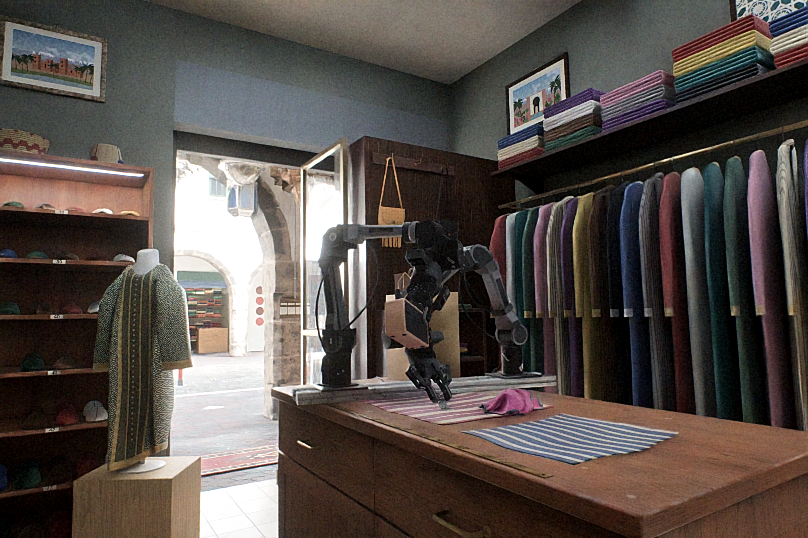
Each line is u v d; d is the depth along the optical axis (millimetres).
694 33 2586
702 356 2064
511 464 757
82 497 2073
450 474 882
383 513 1068
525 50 3594
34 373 2333
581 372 2572
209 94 3266
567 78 3243
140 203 2989
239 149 3553
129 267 2284
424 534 941
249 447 4399
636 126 2484
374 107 3919
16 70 2727
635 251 2339
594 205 2495
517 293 2900
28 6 2790
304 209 3656
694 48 2248
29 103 2753
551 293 2655
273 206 5713
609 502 602
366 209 2953
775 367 1844
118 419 2157
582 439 902
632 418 1073
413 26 3452
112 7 3013
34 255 2384
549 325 2746
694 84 2242
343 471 1234
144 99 3061
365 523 1132
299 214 5877
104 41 2955
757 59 2036
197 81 3234
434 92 4248
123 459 2158
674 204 2246
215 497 3175
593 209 2483
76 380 2745
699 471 710
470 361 3055
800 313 1765
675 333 2139
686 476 690
